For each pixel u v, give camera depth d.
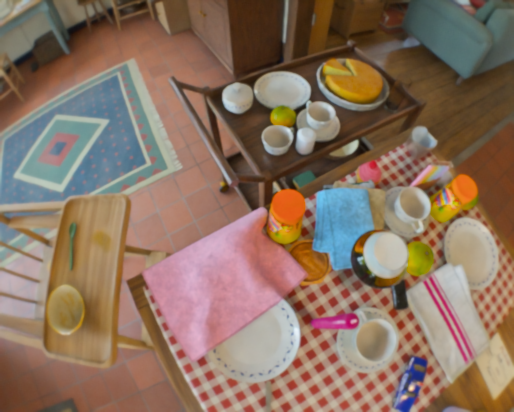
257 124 0.853
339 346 0.501
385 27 2.407
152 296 0.551
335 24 2.256
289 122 0.804
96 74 2.009
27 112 1.842
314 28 1.821
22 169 1.566
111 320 0.496
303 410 0.456
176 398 1.042
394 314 0.542
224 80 1.923
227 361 0.488
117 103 1.822
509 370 0.459
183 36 2.223
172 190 1.510
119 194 0.626
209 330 0.506
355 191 0.616
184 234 1.398
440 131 1.772
